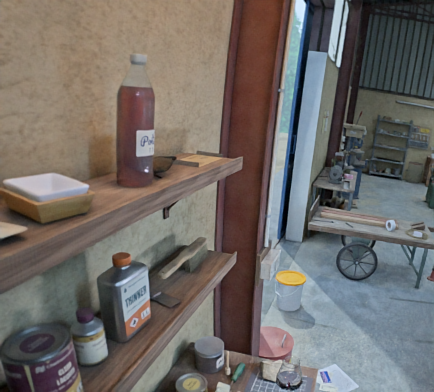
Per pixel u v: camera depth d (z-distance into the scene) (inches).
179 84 40.52
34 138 21.70
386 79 400.38
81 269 28.86
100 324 25.35
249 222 63.77
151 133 27.08
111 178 28.93
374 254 152.80
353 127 255.30
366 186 354.46
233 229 64.47
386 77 399.68
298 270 159.16
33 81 20.69
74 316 28.47
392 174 420.08
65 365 20.01
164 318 32.94
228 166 40.31
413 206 304.60
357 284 154.61
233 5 50.14
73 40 23.18
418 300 148.15
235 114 58.09
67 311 27.50
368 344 114.92
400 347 115.46
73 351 21.07
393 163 425.72
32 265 14.79
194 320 58.07
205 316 63.18
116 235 33.62
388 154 423.00
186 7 37.60
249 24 53.38
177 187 28.95
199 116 47.82
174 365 51.27
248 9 52.64
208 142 52.63
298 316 124.78
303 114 170.12
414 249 179.94
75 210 19.63
